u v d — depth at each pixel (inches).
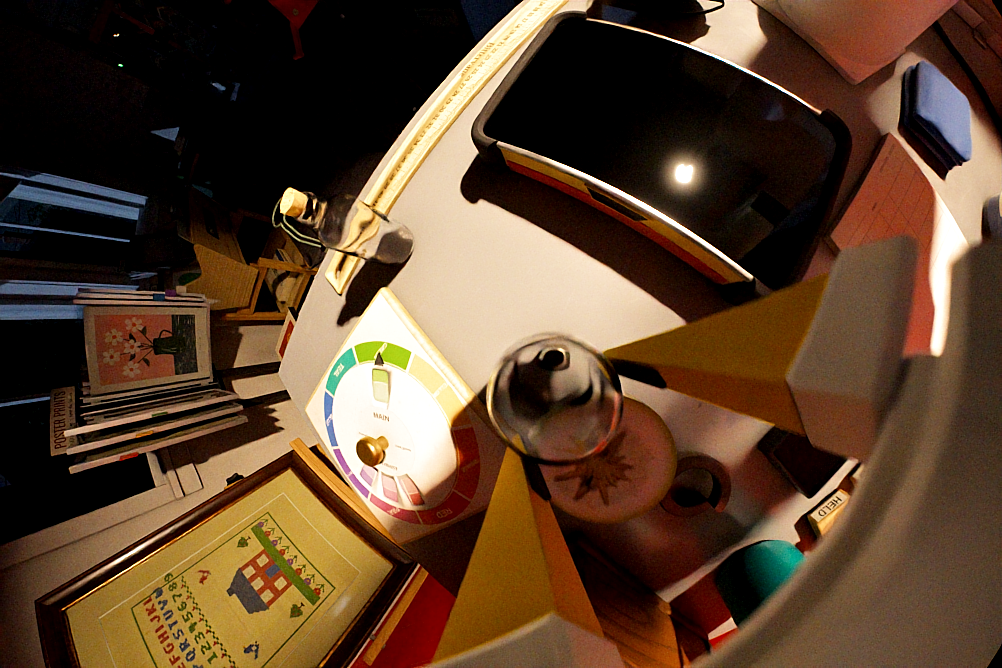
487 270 6.50
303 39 66.72
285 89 68.27
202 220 30.66
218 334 38.09
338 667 7.62
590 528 5.69
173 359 21.98
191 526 10.77
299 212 4.00
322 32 60.45
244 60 73.16
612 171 4.09
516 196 6.10
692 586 4.42
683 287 4.75
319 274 9.15
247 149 57.89
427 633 15.31
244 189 45.52
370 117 48.11
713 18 3.25
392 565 15.59
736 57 3.31
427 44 41.60
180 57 65.85
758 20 2.65
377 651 9.67
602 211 5.11
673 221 3.70
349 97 51.40
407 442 6.97
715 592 4.10
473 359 6.76
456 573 7.49
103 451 9.03
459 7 28.21
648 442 3.69
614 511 3.88
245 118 59.45
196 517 11.54
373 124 47.69
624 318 5.32
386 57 24.04
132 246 25.64
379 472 7.57
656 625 3.76
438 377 6.55
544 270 5.96
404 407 6.94
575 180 4.62
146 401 18.45
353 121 50.42
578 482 4.26
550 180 5.24
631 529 5.26
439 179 6.91
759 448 3.93
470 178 6.55
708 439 4.57
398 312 6.98
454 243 6.82
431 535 7.76
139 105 29.09
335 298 8.78
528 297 6.14
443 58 40.18
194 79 82.96
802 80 2.59
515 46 5.53
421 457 6.83
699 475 4.62
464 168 6.60
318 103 57.28
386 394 7.28
